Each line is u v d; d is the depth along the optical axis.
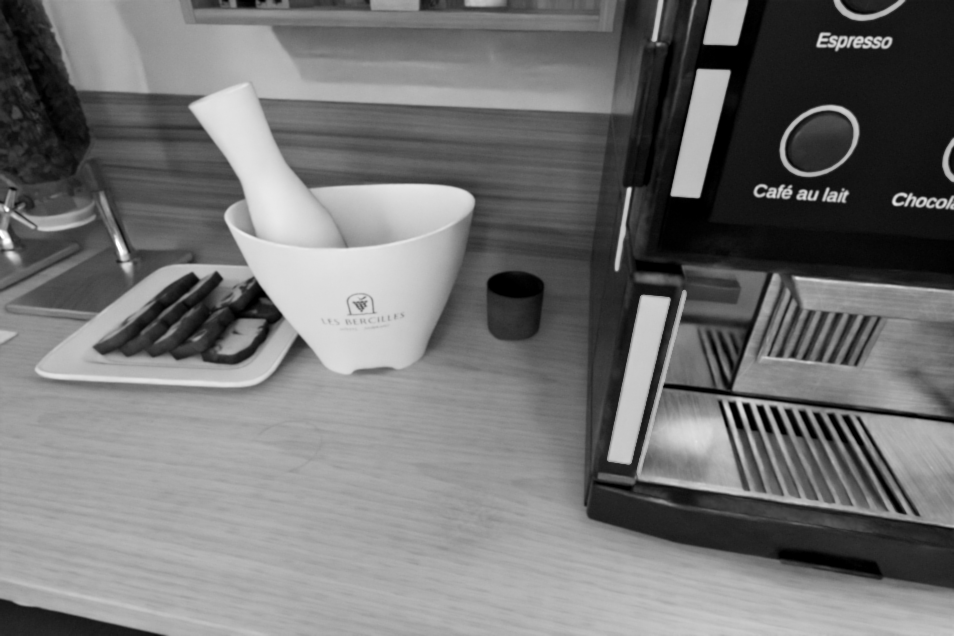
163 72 0.948
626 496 0.450
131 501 0.514
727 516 0.432
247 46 0.895
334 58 0.879
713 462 0.480
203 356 0.687
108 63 0.958
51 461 0.557
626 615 0.424
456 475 0.544
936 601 0.435
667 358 0.381
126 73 0.962
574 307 0.834
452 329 0.777
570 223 0.938
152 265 0.909
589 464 0.483
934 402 0.523
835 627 0.417
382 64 0.870
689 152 0.292
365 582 0.446
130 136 1.009
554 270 0.943
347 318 0.597
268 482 0.535
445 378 0.680
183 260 0.936
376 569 0.456
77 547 0.472
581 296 0.864
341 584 0.444
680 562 0.463
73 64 0.972
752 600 0.435
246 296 0.774
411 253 0.558
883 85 0.257
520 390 0.660
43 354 0.718
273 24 0.678
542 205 0.929
